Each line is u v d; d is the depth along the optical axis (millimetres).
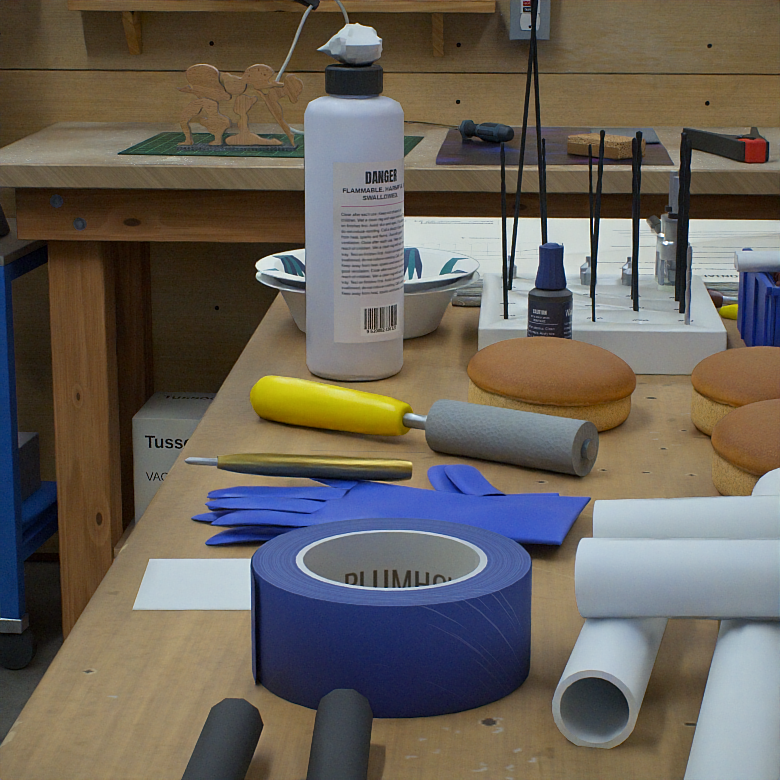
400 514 1042
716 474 1123
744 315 1514
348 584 836
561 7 3566
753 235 1884
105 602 957
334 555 897
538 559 1019
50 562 3873
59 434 3277
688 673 870
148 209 3143
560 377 1244
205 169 3067
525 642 857
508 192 3048
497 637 833
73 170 3080
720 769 686
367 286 1374
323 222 1369
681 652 894
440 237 1873
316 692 828
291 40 3609
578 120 3610
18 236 3166
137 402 3590
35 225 3160
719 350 1407
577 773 771
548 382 1241
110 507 3302
